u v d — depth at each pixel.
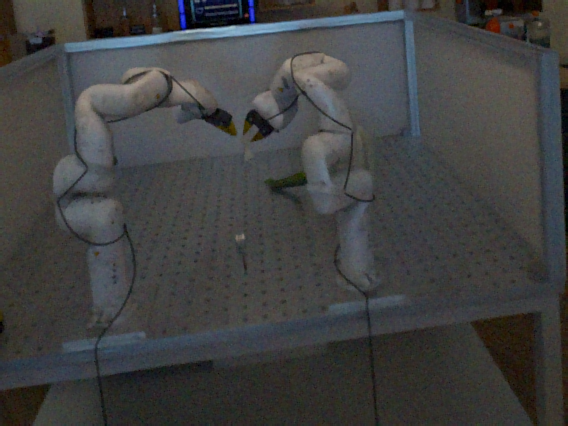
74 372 1.315
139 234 1.844
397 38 2.545
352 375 1.888
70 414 1.827
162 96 1.467
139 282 1.560
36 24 3.295
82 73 2.429
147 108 1.418
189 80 1.781
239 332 1.332
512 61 1.566
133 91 1.369
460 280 1.438
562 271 1.395
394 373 1.880
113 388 1.925
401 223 1.762
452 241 1.629
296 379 1.892
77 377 1.317
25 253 1.784
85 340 1.311
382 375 1.876
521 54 1.446
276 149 2.547
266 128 1.927
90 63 2.428
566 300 2.520
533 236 1.543
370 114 2.571
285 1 3.279
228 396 1.844
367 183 1.409
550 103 1.355
